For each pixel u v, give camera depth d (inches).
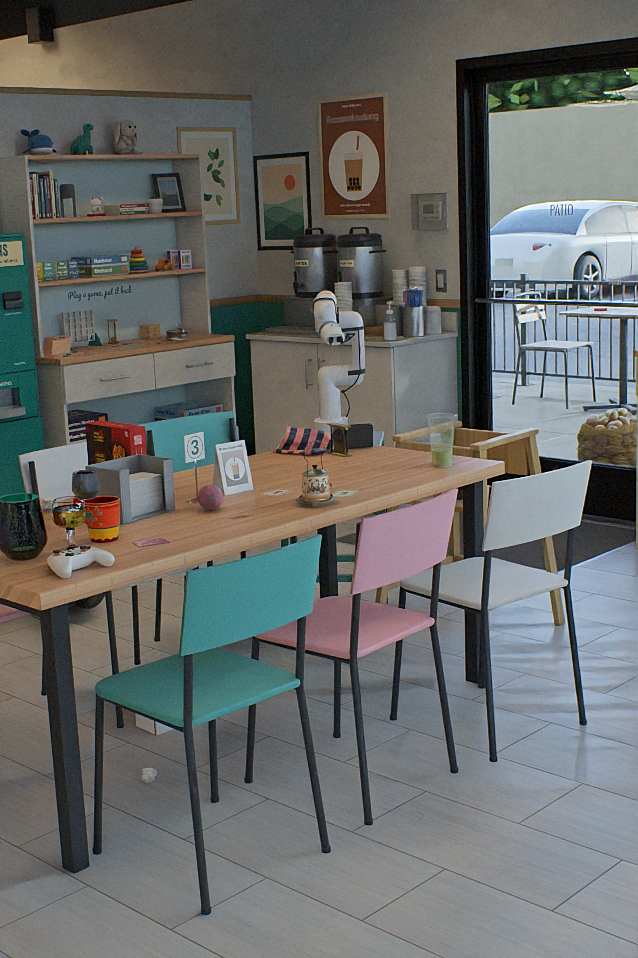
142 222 277.12
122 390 258.29
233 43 296.67
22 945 114.48
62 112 260.61
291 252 283.40
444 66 257.87
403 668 178.65
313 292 278.53
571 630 155.36
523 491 143.15
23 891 123.71
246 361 304.74
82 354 253.23
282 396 276.08
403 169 269.54
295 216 292.83
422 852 128.10
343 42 274.47
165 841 132.52
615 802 136.77
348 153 278.87
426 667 178.66
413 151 266.93
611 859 125.09
